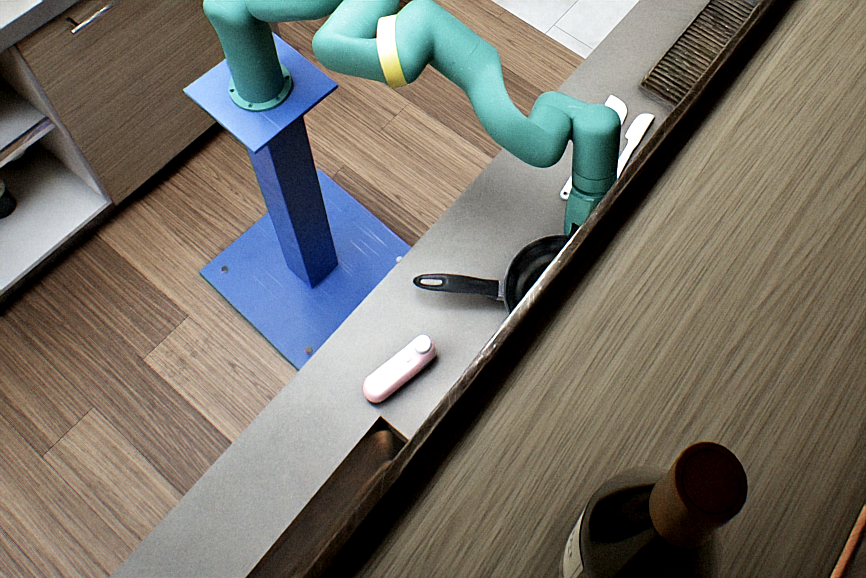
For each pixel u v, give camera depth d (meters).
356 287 2.496
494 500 0.660
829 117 0.886
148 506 2.150
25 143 2.155
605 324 0.745
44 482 2.167
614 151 1.435
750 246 0.797
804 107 0.892
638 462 0.682
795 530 0.660
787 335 0.749
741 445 0.694
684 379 0.722
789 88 0.905
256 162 2.036
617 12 3.177
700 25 1.952
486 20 3.118
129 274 2.491
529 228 1.640
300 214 2.182
